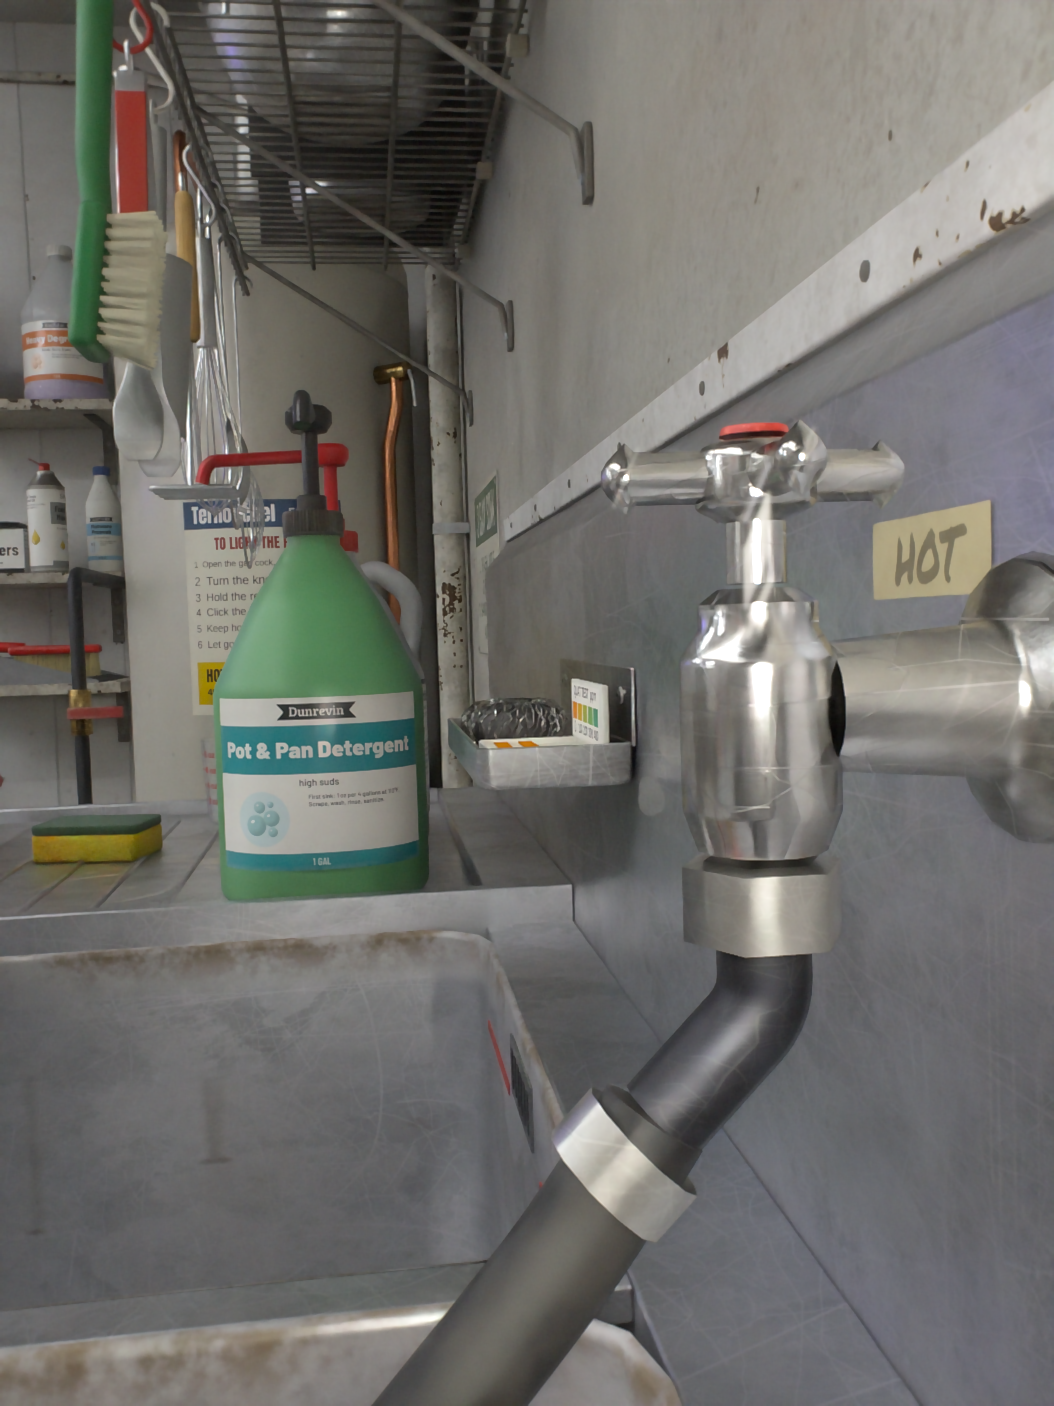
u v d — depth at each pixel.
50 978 0.803
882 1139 0.340
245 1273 0.829
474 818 1.151
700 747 0.238
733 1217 0.422
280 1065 0.825
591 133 0.834
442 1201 0.840
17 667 2.197
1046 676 0.234
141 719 2.072
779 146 0.478
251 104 1.249
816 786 0.234
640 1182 0.234
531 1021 0.635
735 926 0.236
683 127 0.612
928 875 0.305
